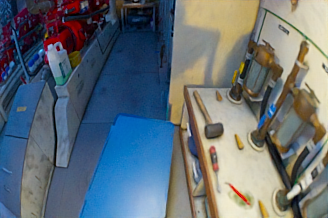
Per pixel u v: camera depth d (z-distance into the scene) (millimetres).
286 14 456
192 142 965
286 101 535
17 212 341
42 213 577
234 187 512
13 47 1140
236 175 556
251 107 851
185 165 957
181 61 868
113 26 2261
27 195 475
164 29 1765
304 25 358
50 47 731
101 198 526
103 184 569
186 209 802
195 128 704
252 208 454
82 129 1129
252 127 746
